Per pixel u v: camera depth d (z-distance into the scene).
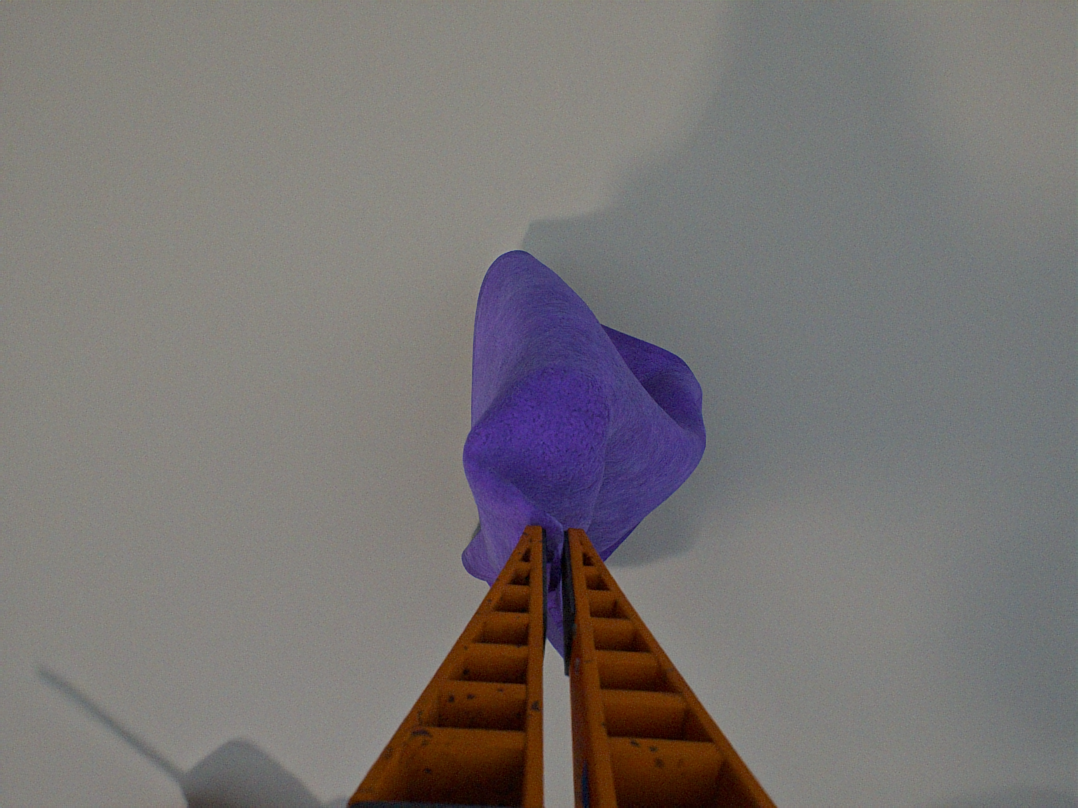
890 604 0.312
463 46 0.335
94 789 0.297
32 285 0.318
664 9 0.340
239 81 0.331
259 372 0.317
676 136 0.333
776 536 0.314
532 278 0.253
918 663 0.310
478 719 0.102
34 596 0.304
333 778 0.299
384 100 0.331
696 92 0.335
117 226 0.322
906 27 0.341
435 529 0.311
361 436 0.315
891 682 0.309
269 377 0.316
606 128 0.333
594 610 0.132
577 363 0.188
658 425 0.224
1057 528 0.318
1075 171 0.336
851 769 0.305
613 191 0.329
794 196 0.331
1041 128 0.337
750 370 0.322
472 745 0.091
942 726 0.307
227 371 0.316
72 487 0.309
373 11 0.336
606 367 0.198
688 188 0.330
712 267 0.327
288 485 0.312
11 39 0.330
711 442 0.318
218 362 0.317
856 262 0.329
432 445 0.315
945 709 0.308
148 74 0.330
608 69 0.336
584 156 0.331
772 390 0.321
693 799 0.094
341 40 0.334
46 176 0.324
